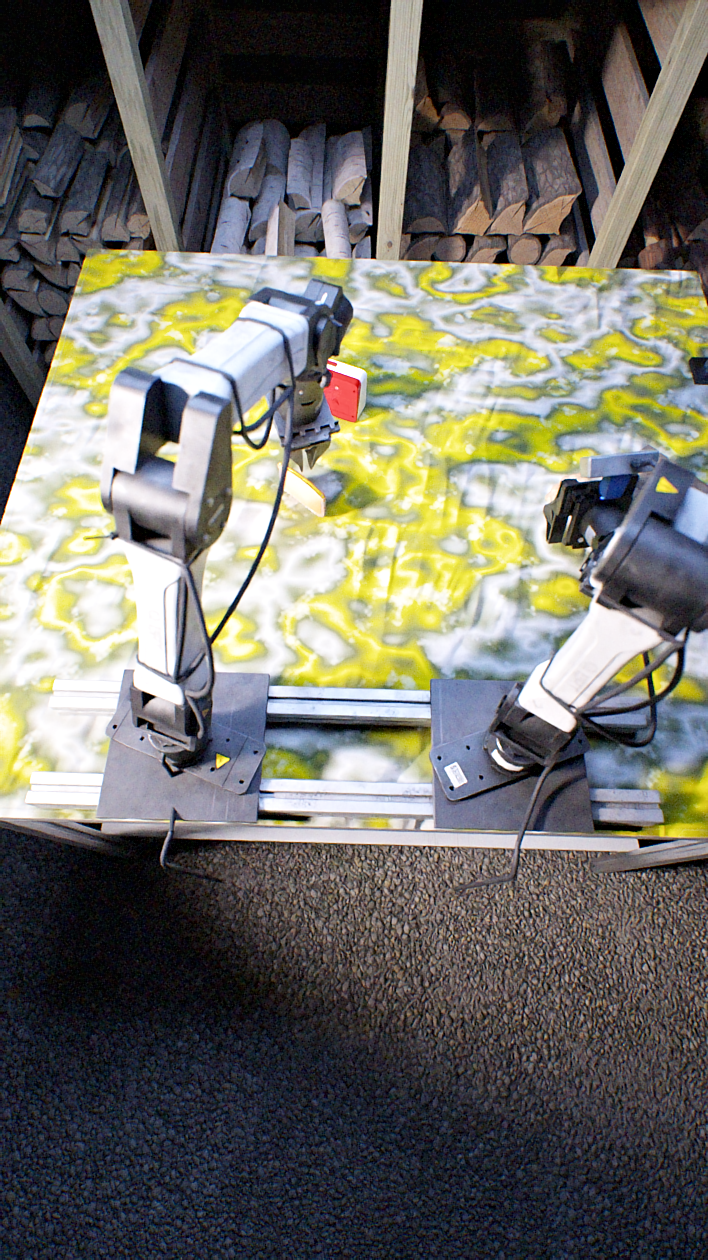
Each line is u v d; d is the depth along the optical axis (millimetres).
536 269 1269
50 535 978
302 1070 1418
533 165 1454
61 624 914
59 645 900
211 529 524
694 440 1087
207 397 470
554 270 1269
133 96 1118
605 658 546
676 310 1227
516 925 1554
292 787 782
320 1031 1451
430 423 1091
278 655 900
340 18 1667
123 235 1407
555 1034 1458
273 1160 1349
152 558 538
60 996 1469
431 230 1440
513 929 1550
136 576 561
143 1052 1426
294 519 1000
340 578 956
